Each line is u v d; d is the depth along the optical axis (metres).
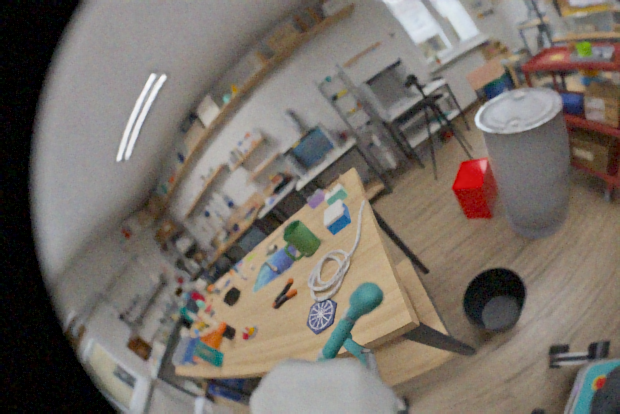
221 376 0.272
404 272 1.101
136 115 0.859
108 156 0.665
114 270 0.798
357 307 0.127
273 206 2.198
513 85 2.409
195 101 1.778
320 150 2.449
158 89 0.935
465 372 0.566
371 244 0.421
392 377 0.594
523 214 0.831
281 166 2.563
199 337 0.458
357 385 0.057
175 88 1.218
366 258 0.394
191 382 0.779
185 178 2.239
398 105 2.185
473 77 1.286
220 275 2.380
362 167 2.805
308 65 2.173
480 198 1.148
